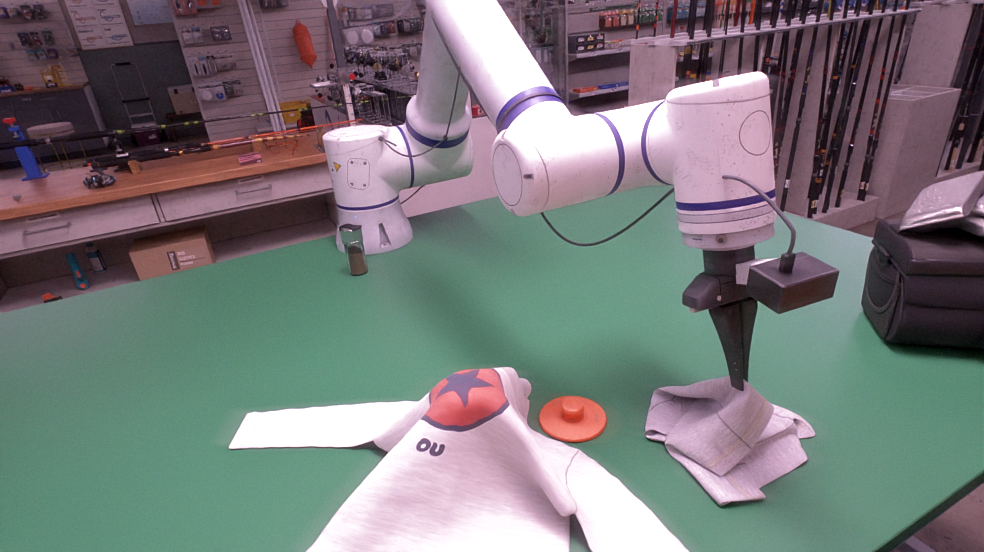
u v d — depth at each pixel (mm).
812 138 3173
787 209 3437
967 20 3391
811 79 3088
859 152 3534
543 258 1276
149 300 1235
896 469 662
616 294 1097
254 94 6976
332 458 749
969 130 3778
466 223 1521
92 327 1141
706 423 674
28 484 750
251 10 6500
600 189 640
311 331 1058
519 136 592
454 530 610
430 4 754
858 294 1028
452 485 614
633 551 586
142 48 7746
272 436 791
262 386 910
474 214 1581
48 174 2500
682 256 1230
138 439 815
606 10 4457
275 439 785
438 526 606
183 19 6358
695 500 643
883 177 3522
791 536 593
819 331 930
